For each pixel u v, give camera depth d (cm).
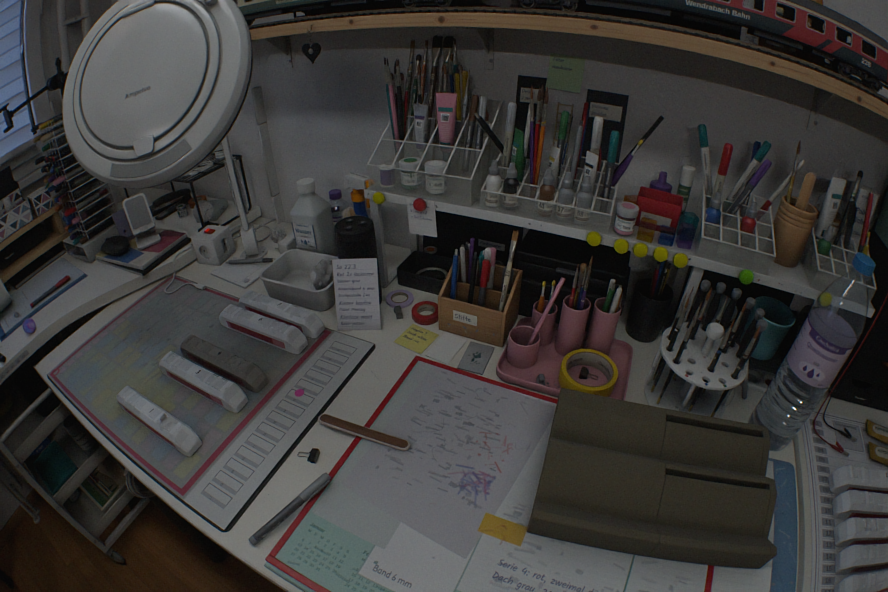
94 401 65.1
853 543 38.0
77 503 102.9
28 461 91.8
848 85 37.7
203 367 73.3
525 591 43.5
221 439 61.0
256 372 69.0
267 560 45.9
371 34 80.0
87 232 99.3
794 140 57.9
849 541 38.0
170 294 91.8
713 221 60.1
